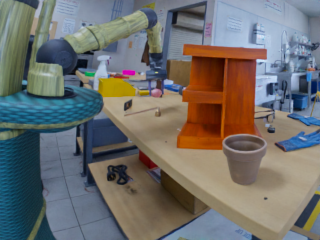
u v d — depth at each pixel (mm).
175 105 1086
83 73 1548
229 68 776
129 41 5149
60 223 662
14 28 364
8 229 187
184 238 660
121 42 5145
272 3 4696
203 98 611
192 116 710
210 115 720
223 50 649
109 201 830
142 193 976
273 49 4469
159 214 823
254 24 3944
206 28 3084
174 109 1000
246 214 292
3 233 172
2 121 261
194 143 564
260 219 278
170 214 839
